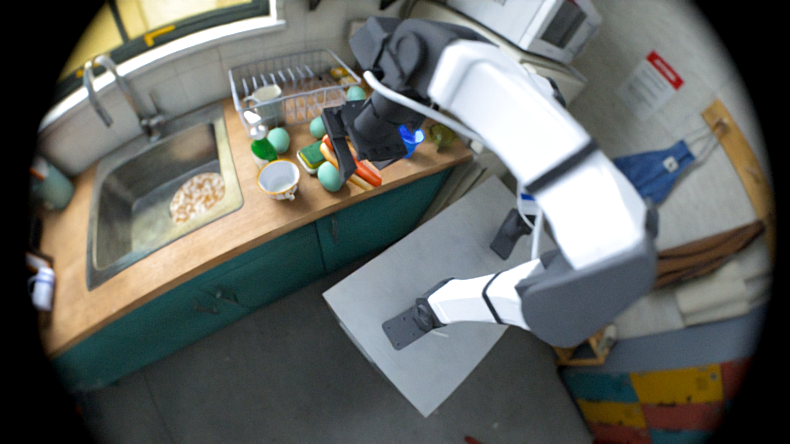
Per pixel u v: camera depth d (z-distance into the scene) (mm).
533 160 136
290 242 653
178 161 568
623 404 863
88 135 295
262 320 1126
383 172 611
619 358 989
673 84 462
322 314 1234
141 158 452
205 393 843
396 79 179
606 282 105
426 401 422
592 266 116
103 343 336
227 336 1026
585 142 108
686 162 525
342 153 301
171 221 547
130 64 292
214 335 1003
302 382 1042
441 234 611
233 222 451
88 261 275
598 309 114
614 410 929
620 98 713
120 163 401
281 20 496
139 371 727
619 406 892
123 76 280
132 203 507
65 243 251
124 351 455
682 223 649
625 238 96
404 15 691
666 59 433
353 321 465
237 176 499
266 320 1133
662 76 488
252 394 932
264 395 950
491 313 250
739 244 338
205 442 706
